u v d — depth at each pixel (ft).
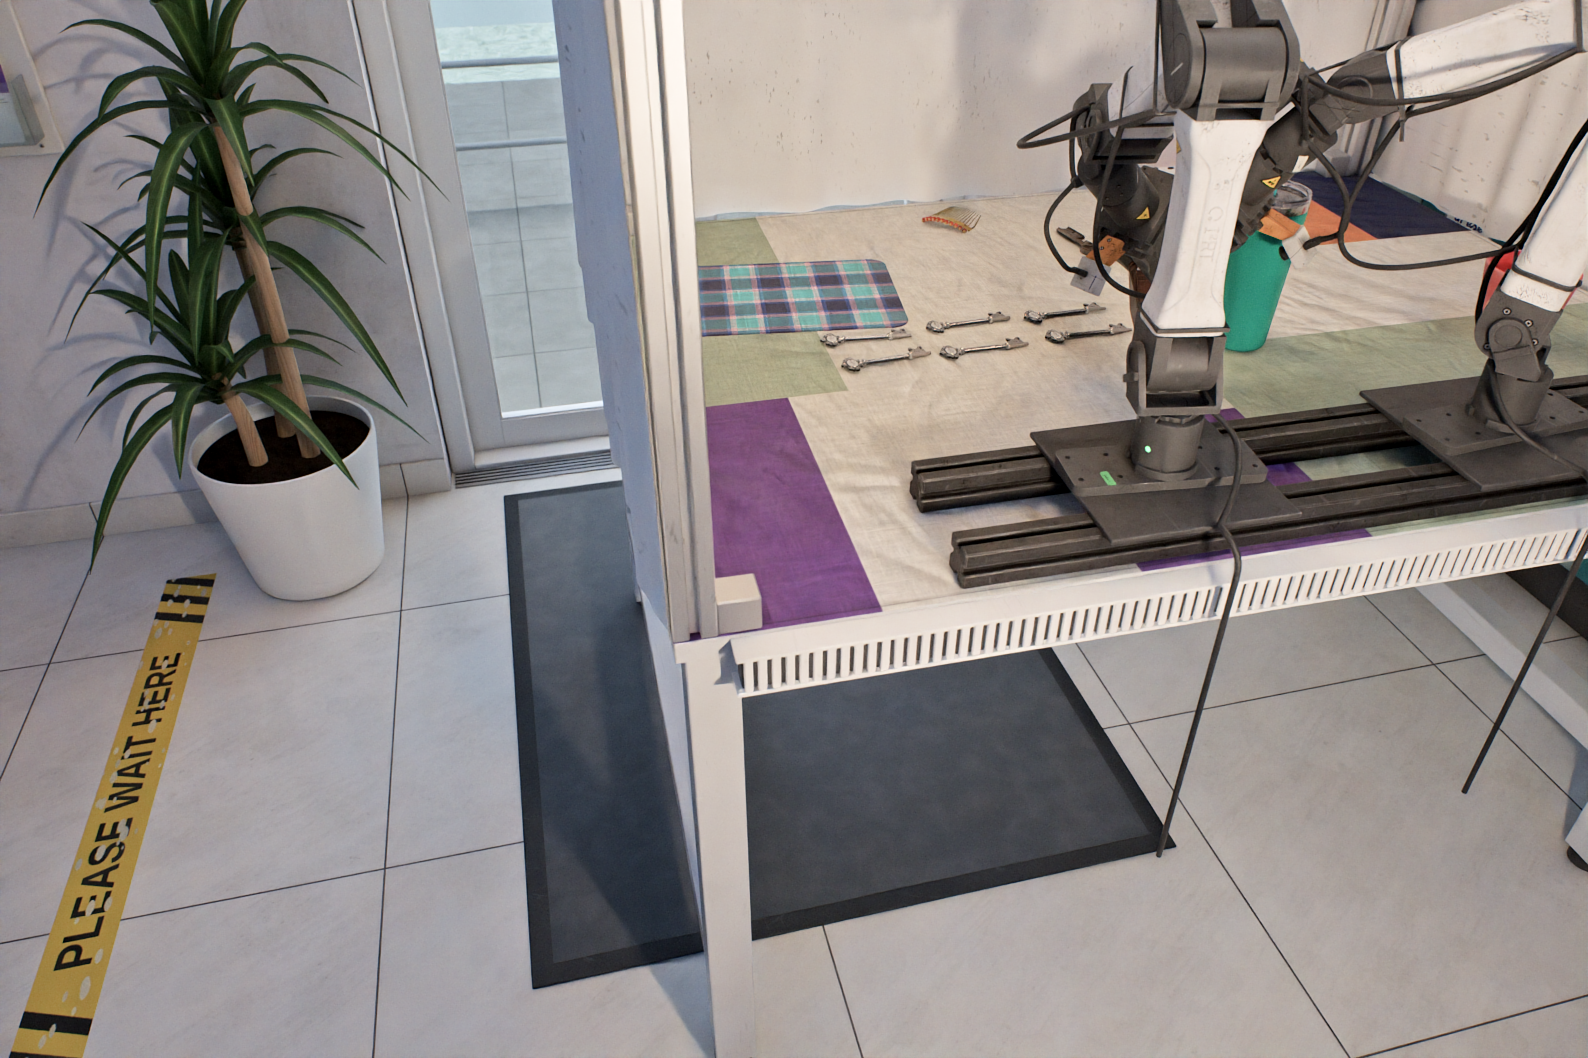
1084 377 4.566
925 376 4.566
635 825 5.664
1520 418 3.852
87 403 7.146
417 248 7.313
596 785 5.873
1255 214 4.091
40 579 7.260
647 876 5.418
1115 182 4.061
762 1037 4.784
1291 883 5.426
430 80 6.959
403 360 7.504
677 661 3.296
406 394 7.643
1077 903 5.329
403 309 7.313
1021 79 5.933
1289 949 5.136
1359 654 6.745
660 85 2.411
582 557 7.446
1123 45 6.005
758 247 5.648
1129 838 5.617
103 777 5.922
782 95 5.706
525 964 5.056
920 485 3.743
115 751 6.069
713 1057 4.712
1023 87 5.957
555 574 7.299
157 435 7.374
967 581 3.440
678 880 5.400
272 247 6.291
